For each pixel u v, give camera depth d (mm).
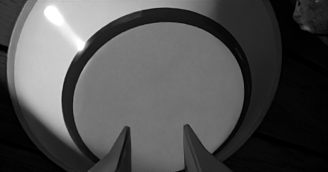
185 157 168
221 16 225
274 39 273
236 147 316
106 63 214
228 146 296
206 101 239
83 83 217
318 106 326
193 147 152
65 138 246
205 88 235
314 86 314
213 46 222
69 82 217
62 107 227
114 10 210
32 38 231
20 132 279
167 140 248
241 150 331
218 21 222
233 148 315
